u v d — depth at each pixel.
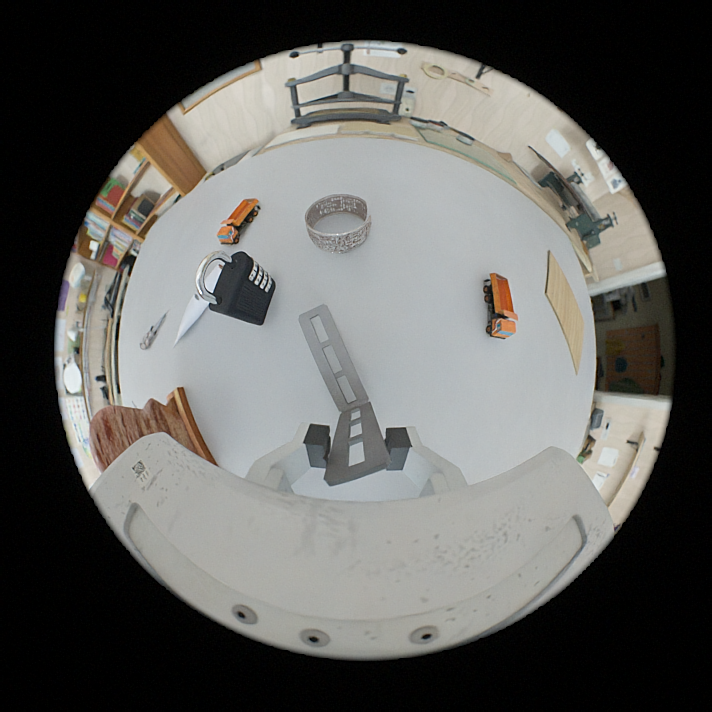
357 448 0.157
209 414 0.147
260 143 0.299
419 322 0.164
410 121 0.201
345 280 0.162
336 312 0.160
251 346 0.154
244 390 0.152
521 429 0.170
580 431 0.192
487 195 0.184
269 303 0.155
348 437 0.097
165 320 0.144
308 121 0.163
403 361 0.162
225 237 0.133
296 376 0.156
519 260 0.179
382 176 0.170
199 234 0.151
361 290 0.162
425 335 0.164
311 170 0.165
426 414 0.162
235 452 0.148
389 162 0.173
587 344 0.198
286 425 0.154
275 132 0.257
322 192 0.164
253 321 0.137
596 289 0.340
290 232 0.160
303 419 0.155
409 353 0.163
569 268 0.202
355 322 0.161
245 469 0.147
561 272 0.186
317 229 0.162
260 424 0.152
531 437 0.171
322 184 0.165
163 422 0.091
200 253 0.151
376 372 0.160
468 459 0.163
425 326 0.164
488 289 0.160
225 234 0.128
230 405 0.150
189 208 0.148
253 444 0.150
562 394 0.180
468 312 0.168
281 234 0.160
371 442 0.079
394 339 0.162
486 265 0.173
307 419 0.155
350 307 0.161
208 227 0.153
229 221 0.123
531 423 0.171
